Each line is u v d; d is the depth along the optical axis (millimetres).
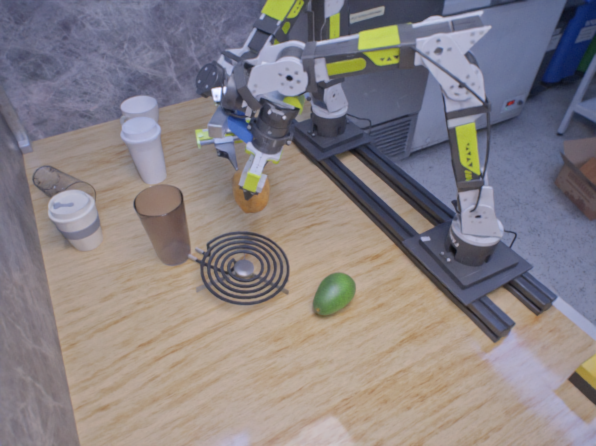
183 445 666
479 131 2751
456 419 692
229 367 757
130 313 838
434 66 585
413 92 2023
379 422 689
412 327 813
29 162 1192
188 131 1300
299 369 754
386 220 962
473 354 772
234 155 860
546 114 2895
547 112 2914
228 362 764
